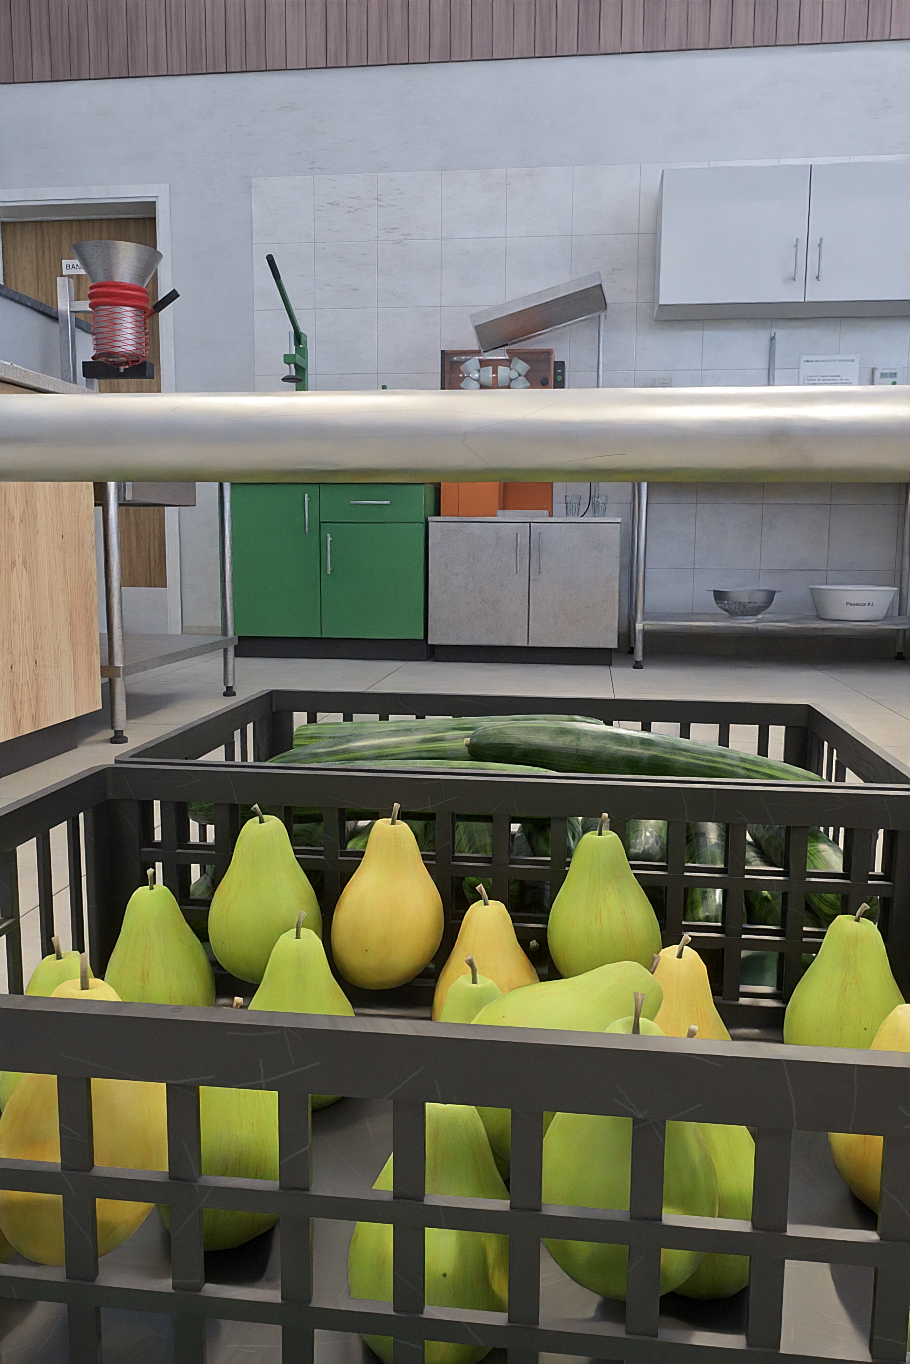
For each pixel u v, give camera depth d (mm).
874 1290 320
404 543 4407
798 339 4670
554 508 4901
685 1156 358
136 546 5402
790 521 4777
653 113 4622
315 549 4458
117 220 5192
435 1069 322
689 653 4907
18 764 2320
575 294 4400
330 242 4868
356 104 4773
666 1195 351
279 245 4898
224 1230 445
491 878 742
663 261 4395
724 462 195
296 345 4782
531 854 877
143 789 698
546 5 4603
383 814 682
